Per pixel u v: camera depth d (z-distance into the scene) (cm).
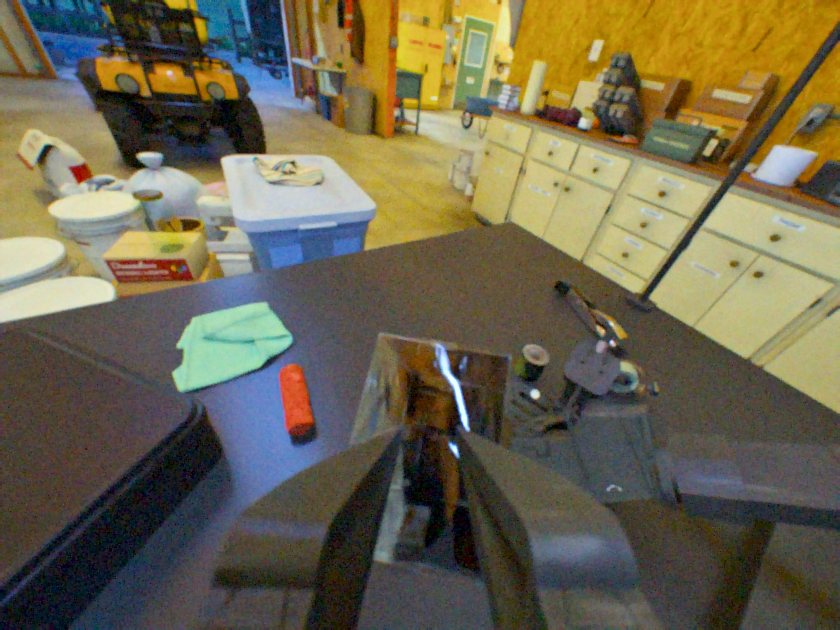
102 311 54.7
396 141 489.2
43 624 24.8
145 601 28.8
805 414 59.3
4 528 23.8
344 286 70.0
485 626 30.7
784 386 64.6
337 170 124.9
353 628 7.8
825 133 147.3
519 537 6.3
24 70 473.5
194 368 47.7
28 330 37.4
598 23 212.3
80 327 51.4
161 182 162.5
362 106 463.9
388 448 11.0
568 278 87.2
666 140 151.1
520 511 6.4
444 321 65.5
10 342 36.1
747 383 63.8
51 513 24.9
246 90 268.0
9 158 250.5
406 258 83.3
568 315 73.4
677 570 36.6
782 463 19.0
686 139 145.0
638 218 169.8
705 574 36.7
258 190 102.4
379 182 330.1
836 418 59.6
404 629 29.8
